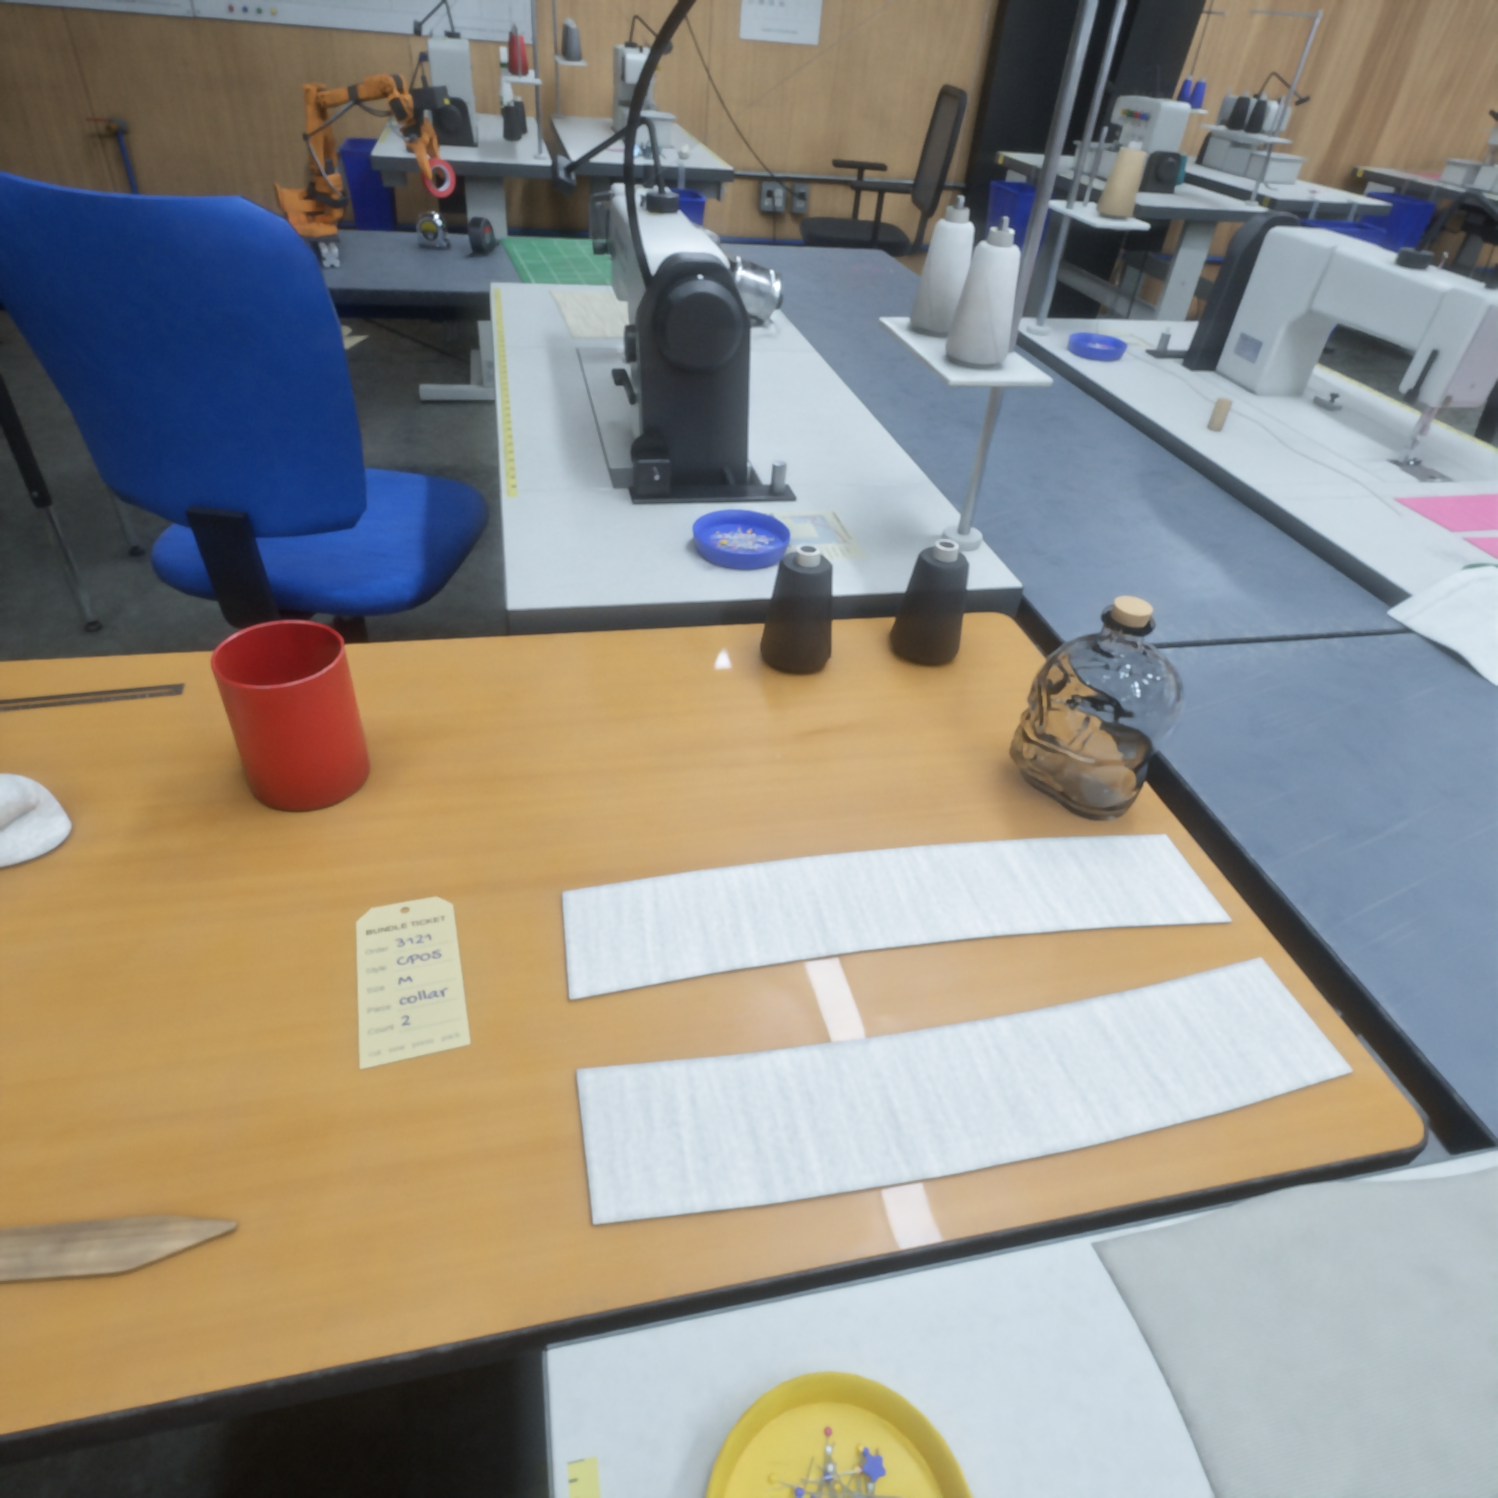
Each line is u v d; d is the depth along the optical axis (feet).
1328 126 15.666
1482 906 2.309
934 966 2.034
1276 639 3.283
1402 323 4.384
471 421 10.693
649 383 3.447
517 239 7.126
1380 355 16.175
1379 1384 1.401
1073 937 2.129
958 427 4.676
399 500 5.604
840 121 14.095
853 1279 1.574
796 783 2.471
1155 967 2.079
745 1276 1.515
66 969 1.862
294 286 3.652
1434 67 15.449
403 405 10.914
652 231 3.706
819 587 2.707
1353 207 12.261
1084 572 3.548
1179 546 3.792
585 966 1.955
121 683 2.581
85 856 2.092
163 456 4.214
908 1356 1.384
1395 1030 2.007
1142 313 12.581
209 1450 3.242
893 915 2.129
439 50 9.747
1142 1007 1.982
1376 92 15.496
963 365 2.920
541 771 2.431
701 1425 1.298
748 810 2.376
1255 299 5.200
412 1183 1.589
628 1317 1.472
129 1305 1.416
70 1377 1.340
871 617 3.226
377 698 2.616
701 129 13.776
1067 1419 1.337
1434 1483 1.309
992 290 2.773
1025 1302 1.455
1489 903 2.319
